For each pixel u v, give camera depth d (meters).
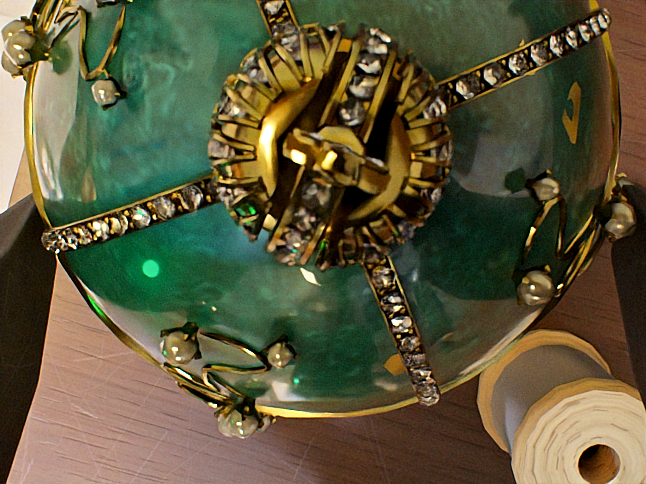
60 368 0.215
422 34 0.091
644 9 0.206
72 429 0.217
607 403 0.174
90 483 0.219
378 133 0.084
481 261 0.097
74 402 0.216
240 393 0.110
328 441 0.218
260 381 0.106
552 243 0.103
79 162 0.101
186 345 0.099
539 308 0.112
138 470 0.219
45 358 0.215
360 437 0.218
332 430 0.218
